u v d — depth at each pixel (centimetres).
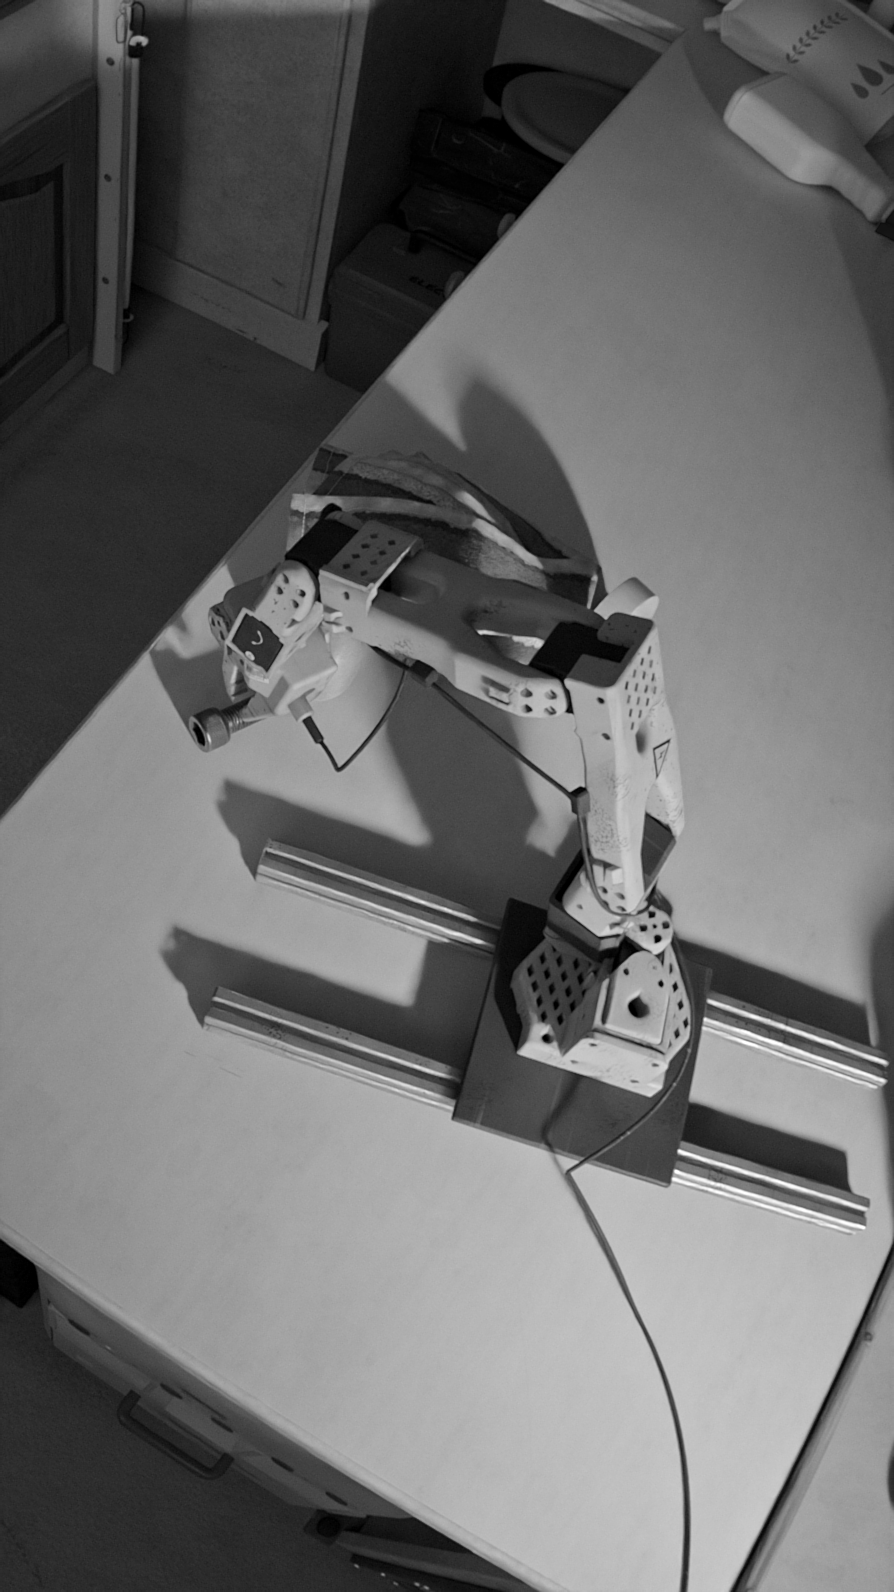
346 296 201.5
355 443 92.8
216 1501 140.2
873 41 115.9
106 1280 66.7
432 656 58.8
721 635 85.3
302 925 75.8
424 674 59.2
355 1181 68.9
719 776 80.1
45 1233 67.8
